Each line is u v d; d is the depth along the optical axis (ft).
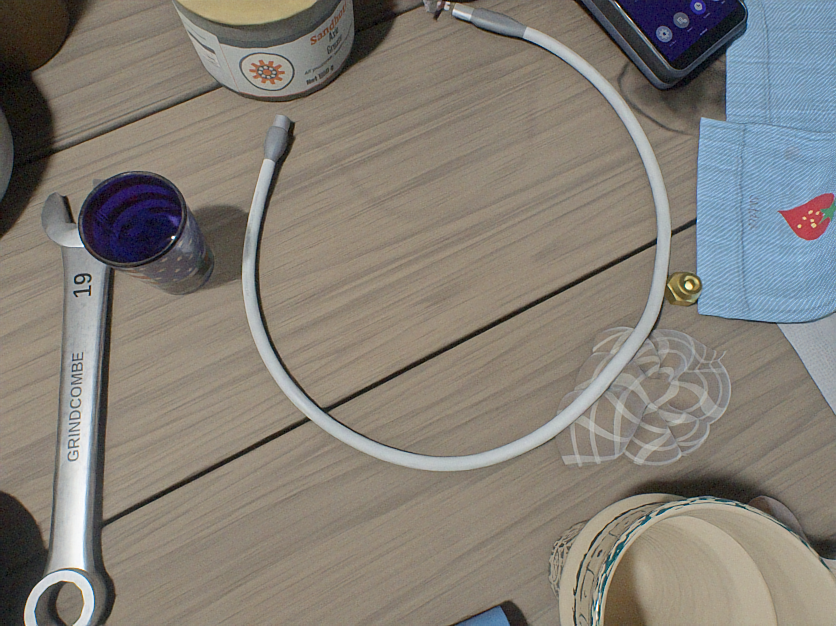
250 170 1.052
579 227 1.032
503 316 0.985
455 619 0.843
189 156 1.058
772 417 0.939
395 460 0.887
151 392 0.931
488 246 1.018
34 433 0.909
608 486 0.902
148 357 0.947
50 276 0.985
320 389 0.938
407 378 0.946
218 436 0.913
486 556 0.869
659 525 0.690
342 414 0.926
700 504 0.553
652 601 0.808
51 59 1.113
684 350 0.914
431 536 0.876
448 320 0.976
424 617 0.843
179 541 0.867
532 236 1.025
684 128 1.096
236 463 0.901
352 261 1.004
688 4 1.079
